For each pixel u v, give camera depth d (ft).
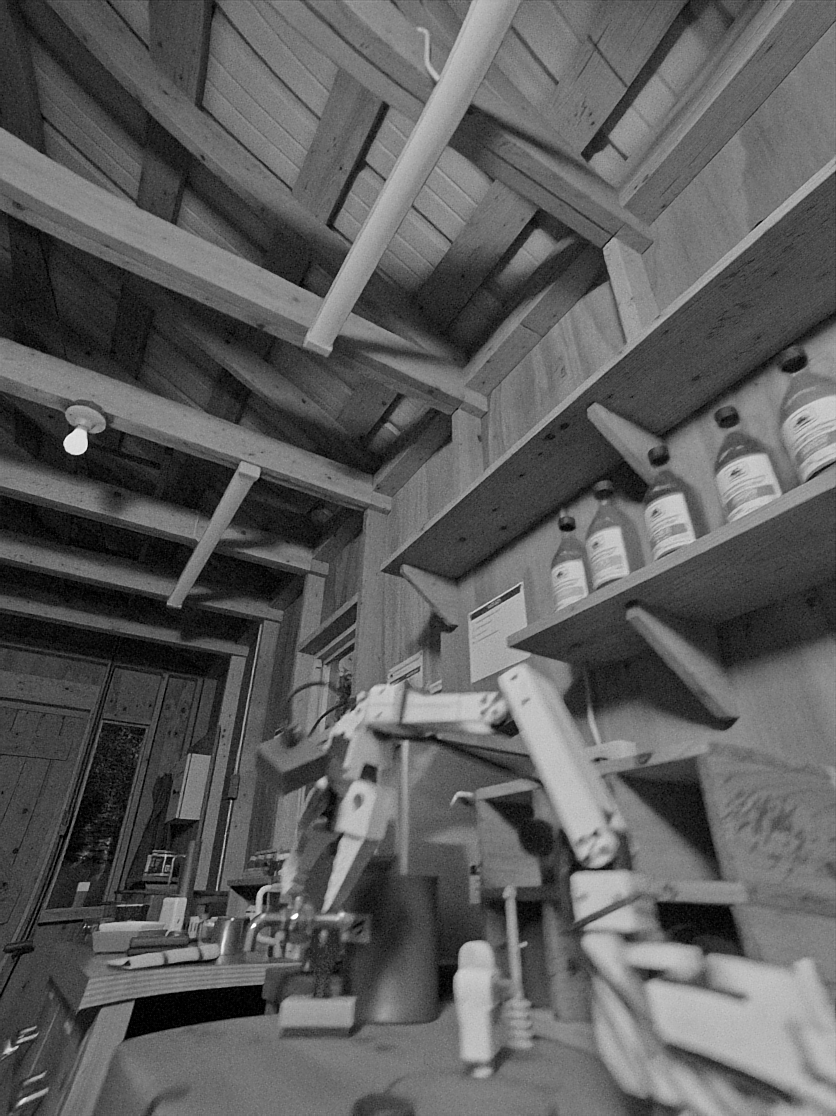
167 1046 1.631
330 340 5.058
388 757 1.749
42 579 13.431
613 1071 1.495
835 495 1.868
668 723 2.807
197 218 6.851
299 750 1.498
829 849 1.574
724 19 4.320
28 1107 3.749
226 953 3.911
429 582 4.695
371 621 6.671
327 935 1.736
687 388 3.045
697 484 3.043
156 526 7.929
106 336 8.792
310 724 7.805
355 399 7.460
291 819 7.254
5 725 11.909
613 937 1.119
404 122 5.331
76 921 11.146
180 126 5.632
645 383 3.021
